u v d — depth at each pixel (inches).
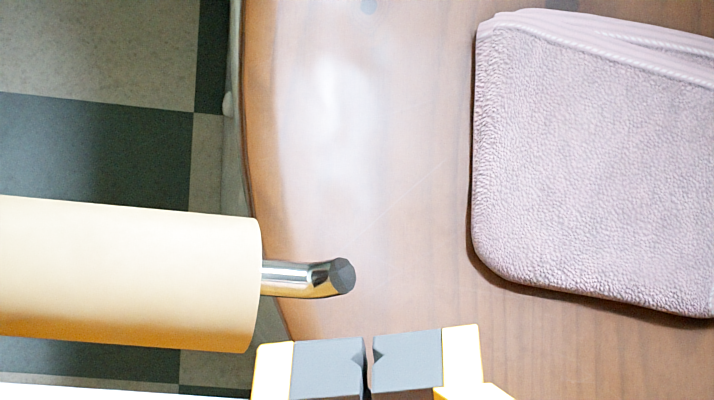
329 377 9.29
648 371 33.23
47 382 48.08
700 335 33.70
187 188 50.52
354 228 32.47
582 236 32.95
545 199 32.94
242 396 49.40
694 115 34.20
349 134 32.91
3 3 50.49
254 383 9.31
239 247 22.80
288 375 9.35
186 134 50.93
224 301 22.61
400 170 32.96
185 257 22.54
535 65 33.56
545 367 32.71
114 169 50.10
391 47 33.56
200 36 51.81
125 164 50.22
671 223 33.52
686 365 33.47
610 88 33.85
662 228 33.45
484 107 33.23
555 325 32.97
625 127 33.75
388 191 32.80
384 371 9.28
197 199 50.52
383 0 33.77
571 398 32.69
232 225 23.08
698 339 33.67
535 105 33.42
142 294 22.37
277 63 32.95
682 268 33.25
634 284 32.94
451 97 33.61
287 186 32.38
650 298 33.03
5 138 49.50
